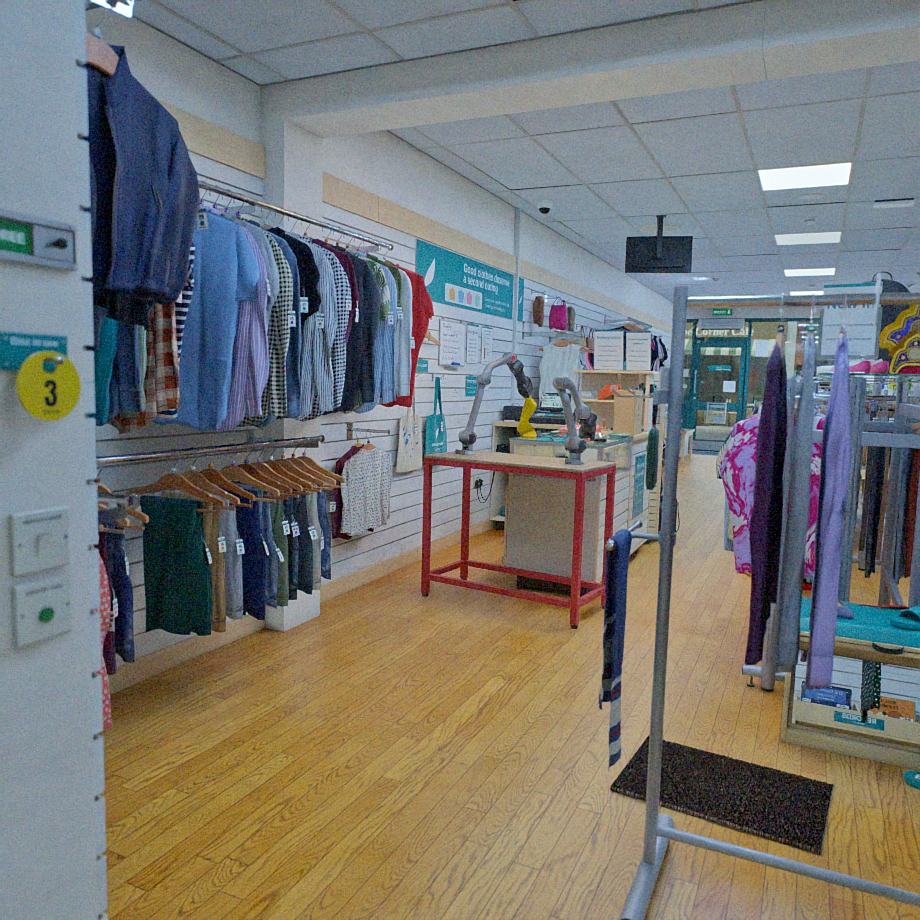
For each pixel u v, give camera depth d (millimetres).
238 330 2642
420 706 2931
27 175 1014
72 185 1075
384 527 4806
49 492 1075
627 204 6254
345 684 3121
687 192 5807
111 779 2350
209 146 3223
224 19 2867
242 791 2303
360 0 2692
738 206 6216
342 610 4103
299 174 3609
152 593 2744
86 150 1092
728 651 3630
